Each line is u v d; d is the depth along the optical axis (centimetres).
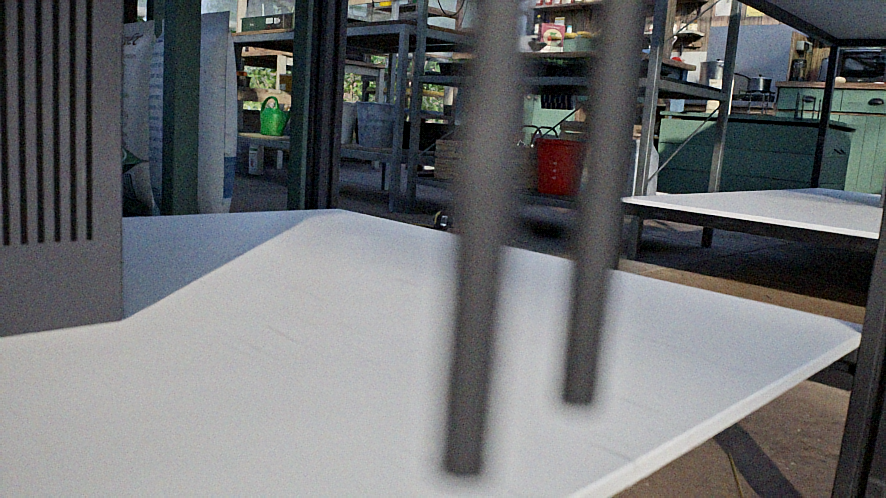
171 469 29.9
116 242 48.3
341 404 38.2
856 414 61.5
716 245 276.2
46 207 44.8
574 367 7.0
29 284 44.8
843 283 214.8
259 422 35.2
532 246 241.4
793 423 101.0
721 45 618.7
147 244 77.4
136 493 27.8
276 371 42.4
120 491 27.9
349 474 30.7
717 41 621.0
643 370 47.5
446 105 559.6
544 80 248.5
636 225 227.2
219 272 66.8
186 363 42.5
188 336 47.5
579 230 6.9
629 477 33.6
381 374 43.2
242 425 34.7
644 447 35.6
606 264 6.9
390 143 325.2
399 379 42.6
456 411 5.4
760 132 377.4
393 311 57.7
